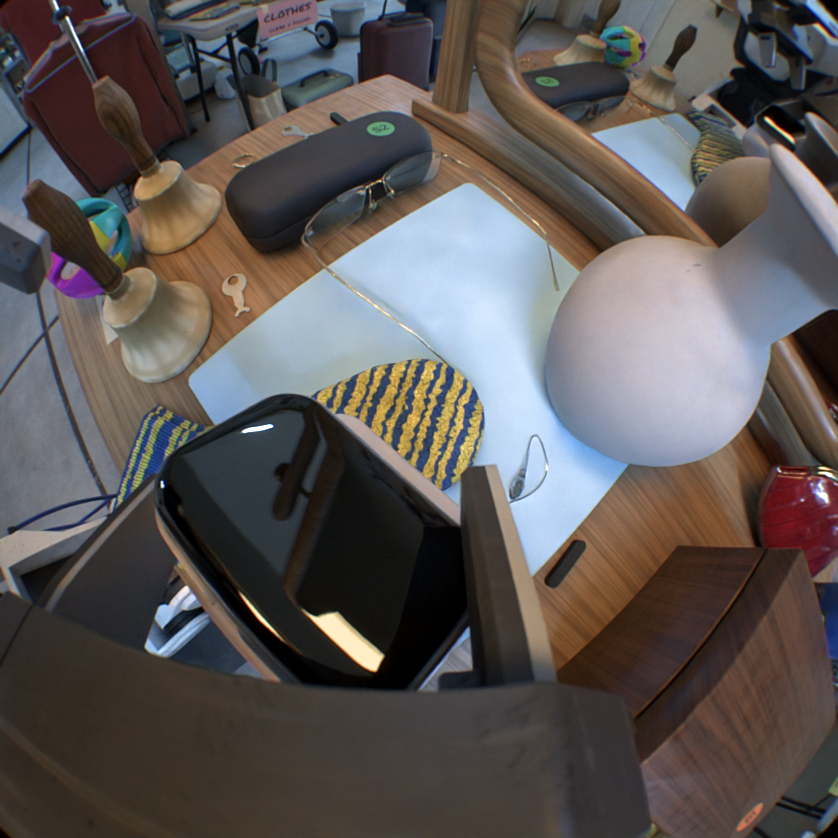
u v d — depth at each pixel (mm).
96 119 683
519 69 184
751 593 123
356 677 66
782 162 54
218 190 273
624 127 167
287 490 91
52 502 957
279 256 256
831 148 66
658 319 125
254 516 83
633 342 134
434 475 205
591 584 212
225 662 755
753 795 71
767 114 88
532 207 281
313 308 242
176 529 76
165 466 84
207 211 255
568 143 203
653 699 119
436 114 286
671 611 166
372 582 82
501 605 53
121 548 72
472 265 257
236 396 225
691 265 118
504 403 233
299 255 257
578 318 159
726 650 108
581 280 165
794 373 166
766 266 82
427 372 217
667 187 176
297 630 70
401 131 233
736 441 242
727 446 241
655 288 126
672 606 169
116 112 133
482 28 166
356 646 71
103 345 233
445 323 244
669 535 222
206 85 1456
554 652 201
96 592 60
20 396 1037
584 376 160
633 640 170
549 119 199
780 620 103
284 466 95
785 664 96
